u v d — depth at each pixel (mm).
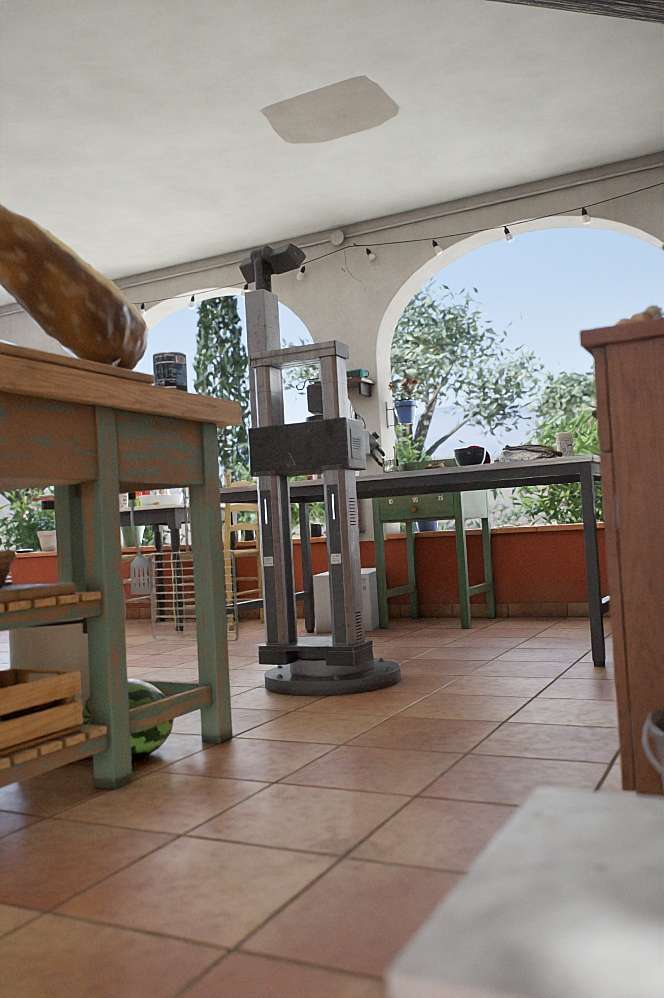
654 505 1396
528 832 768
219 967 1053
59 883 1344
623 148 4335
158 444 2061
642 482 1405
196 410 2147
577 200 4587
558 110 3893
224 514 5307
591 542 3025
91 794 1814
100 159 4130
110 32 3109
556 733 2109
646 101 3855
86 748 1785
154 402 1999
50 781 1932
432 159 4339
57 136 3874
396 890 1248
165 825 1590
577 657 3238
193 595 5693
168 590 5786
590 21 3208
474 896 643
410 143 4144
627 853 708
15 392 1663
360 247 5164
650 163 4422
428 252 4967
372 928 1134
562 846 731
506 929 588
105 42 3169
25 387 1647
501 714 2351
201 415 2165
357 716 2427
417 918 1155
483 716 2339
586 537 3034
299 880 1304
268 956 1076
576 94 3755
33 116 3682
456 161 4379
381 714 2437
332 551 2795
